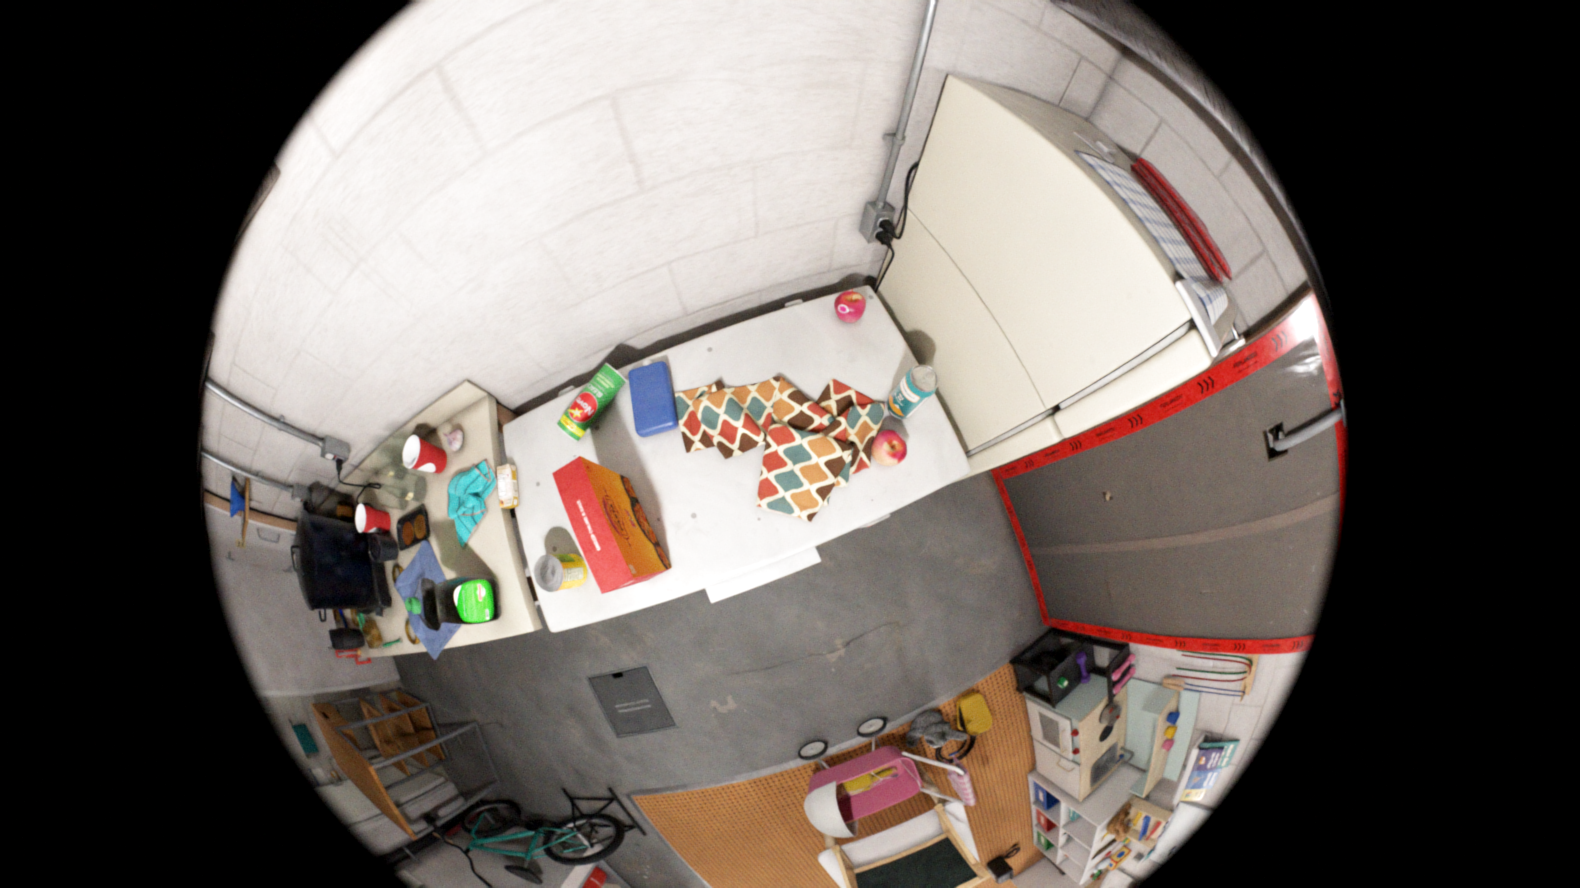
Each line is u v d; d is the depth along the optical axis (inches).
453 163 9.83
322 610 28.80
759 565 27.22
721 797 45.91
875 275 39.73
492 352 25.82
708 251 27.54
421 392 23.89
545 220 17.66
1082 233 12.08
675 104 13.89
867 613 56.51
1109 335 13.40
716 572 26.98
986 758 46.26
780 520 28.04
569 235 19.87
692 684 53.14
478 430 28.84
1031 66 11.34
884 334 32.34
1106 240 10.79
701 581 26.79
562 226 18.86
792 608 56.93
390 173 6.98
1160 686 22.73
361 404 18.86
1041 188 12.94
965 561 58.43
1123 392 13.67
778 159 20.58
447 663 50.42
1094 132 13.40
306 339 9.03
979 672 52.51
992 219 17.99
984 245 20.00
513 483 27.70
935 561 58.61
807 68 13.43
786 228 28.04
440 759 40.25
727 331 32.38
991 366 25.15
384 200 8.07
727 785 46.87
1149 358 11.31
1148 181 10.56
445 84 4.90
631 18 7.19
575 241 20.62
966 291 24.25
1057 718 37.02
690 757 48.81
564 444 29.65
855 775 36.89
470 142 9.42
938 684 52.38
